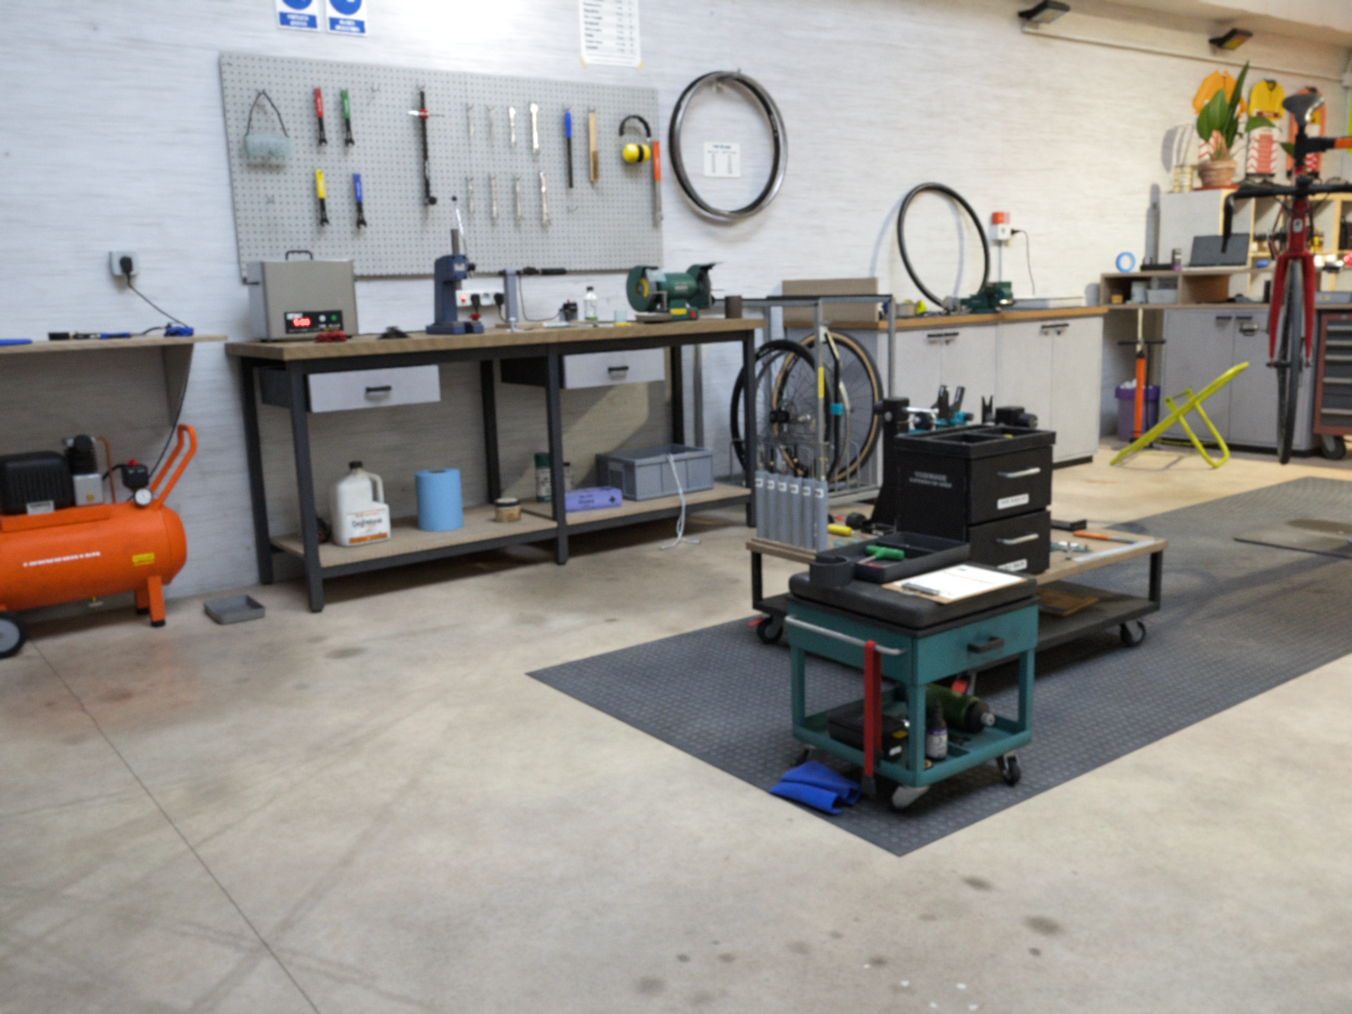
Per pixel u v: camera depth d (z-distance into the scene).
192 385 4.144
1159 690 2.958
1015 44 6.491
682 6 5.156
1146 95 7.276
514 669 3.291
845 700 2.961
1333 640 3.302
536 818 2.369
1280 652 3.215
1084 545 3.222
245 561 4.337
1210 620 3.524
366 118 4.363
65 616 3.990
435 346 4.007
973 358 5.687
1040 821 2.287
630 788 2.495
